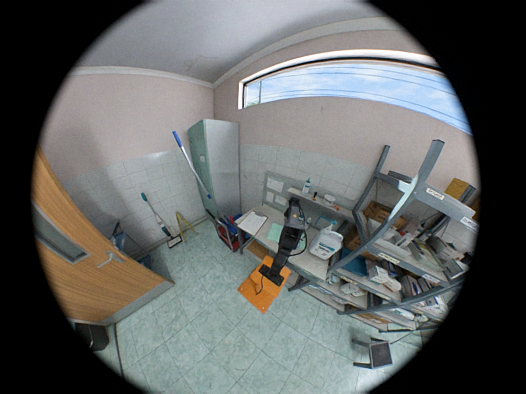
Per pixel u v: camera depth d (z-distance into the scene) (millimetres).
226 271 1161
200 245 1475
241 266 1253
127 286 341
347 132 462
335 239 531
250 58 517
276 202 1170
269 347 393
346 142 497
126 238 773
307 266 582
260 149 1035
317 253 628
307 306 740
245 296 881
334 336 363
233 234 1255
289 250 395
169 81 568
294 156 824
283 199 1082
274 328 565
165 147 971
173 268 1019
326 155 636
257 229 905
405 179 193
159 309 505
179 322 475
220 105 1117
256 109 836
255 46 373
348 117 411
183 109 908
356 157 487
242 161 1304
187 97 852
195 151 1116
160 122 774
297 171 865
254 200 1465
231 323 597
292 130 728
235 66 634
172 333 350
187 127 1084
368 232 370
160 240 1280
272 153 961
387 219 227
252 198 1478
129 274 376
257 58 502
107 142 377
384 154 324
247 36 270
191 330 444
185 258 1210
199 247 1438
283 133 793
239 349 369
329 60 280
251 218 1038
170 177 1188
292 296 877
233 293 907
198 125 822
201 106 1068
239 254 1428
